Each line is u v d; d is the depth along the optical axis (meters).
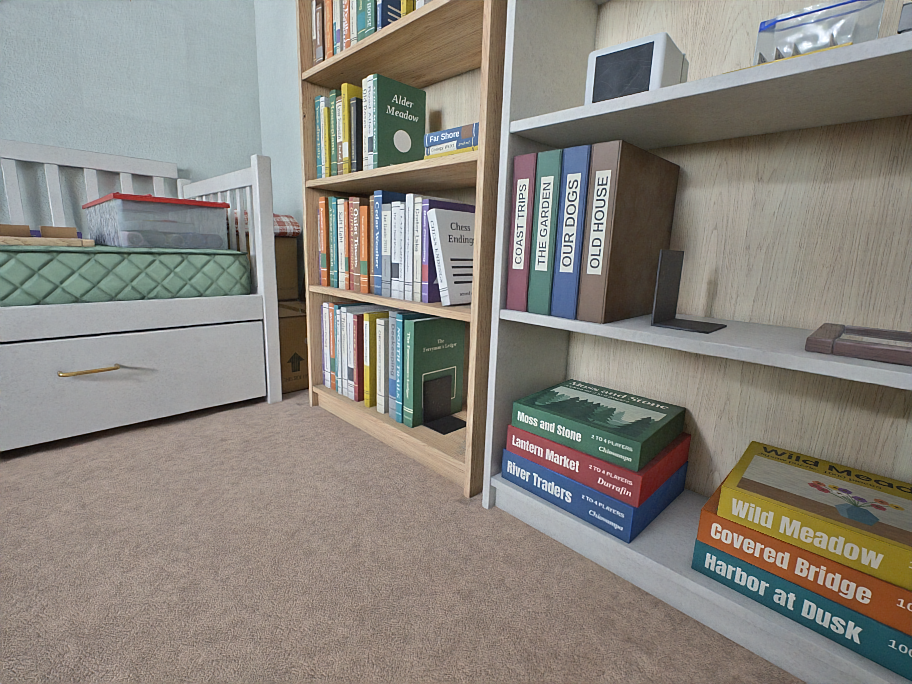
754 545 0.634
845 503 0.619
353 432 1.358
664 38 0.674
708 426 0.900
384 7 1.110
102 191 1.905
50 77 1.738
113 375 1.232
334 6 1.234
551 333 1.046
